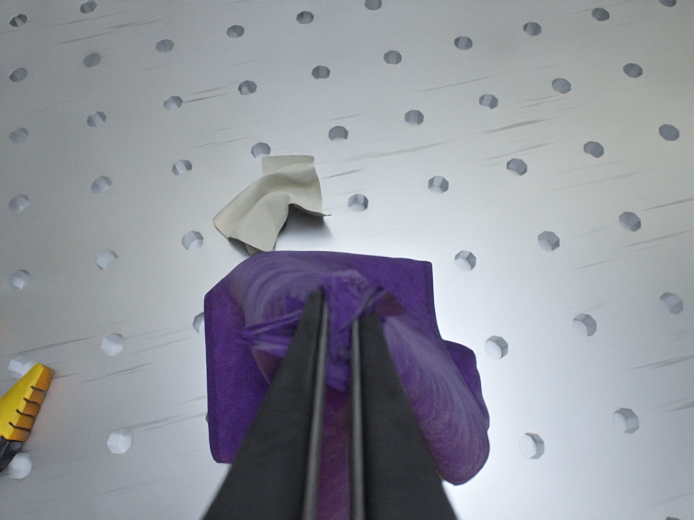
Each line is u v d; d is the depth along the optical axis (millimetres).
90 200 304
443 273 282
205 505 241
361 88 330
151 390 262
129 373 265
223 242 292
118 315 277
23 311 279
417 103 325
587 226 290
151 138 320
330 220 295
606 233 288
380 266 274
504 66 334
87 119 326
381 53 340
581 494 239
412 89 329
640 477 241
